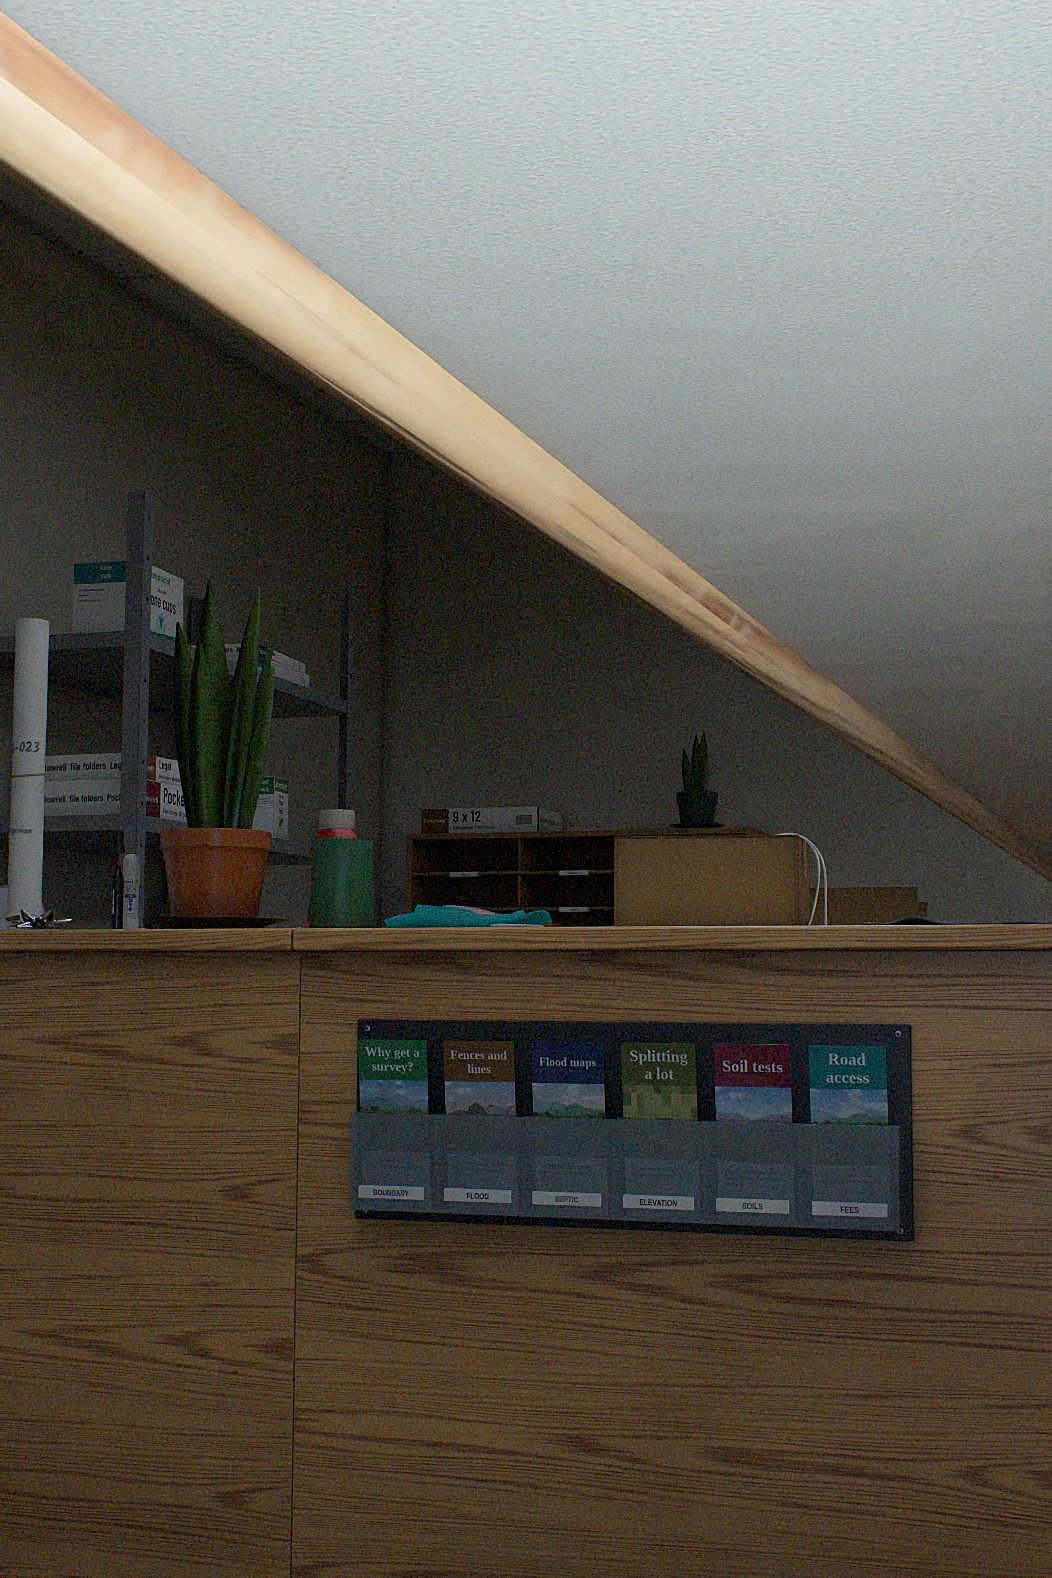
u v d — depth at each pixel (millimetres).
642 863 2755
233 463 5203
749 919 2718
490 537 6033
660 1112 2614
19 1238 2930
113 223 131
